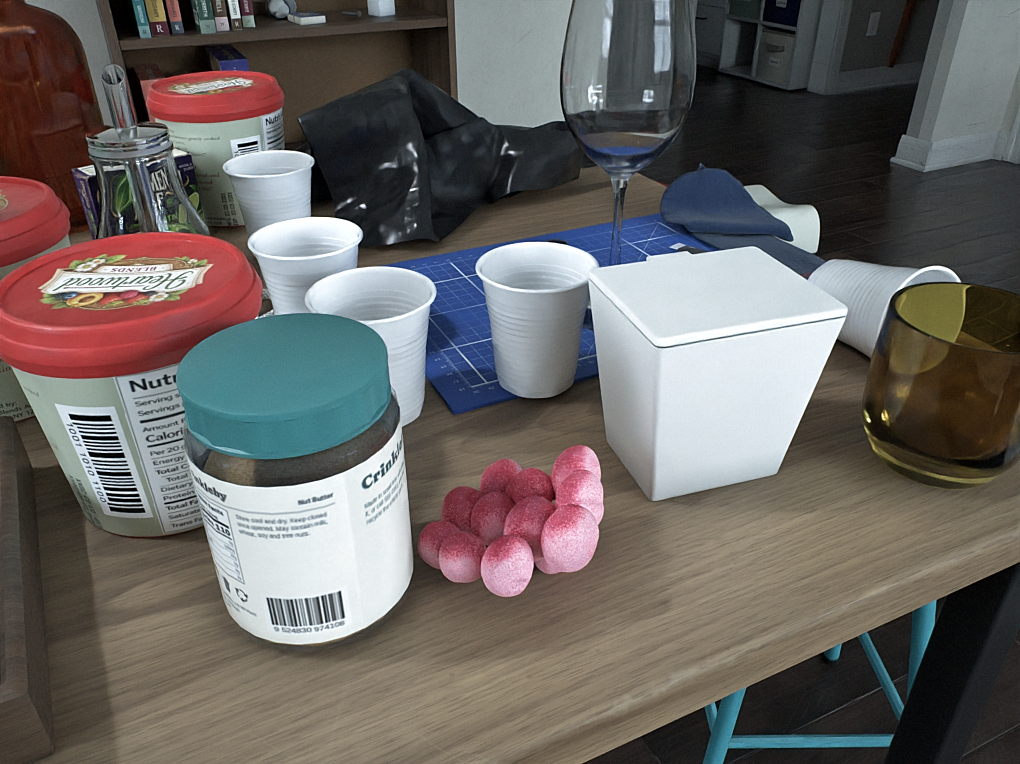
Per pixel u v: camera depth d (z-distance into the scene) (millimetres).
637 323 358
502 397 484
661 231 710
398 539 327
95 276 371
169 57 2066
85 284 364
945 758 590
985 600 514
